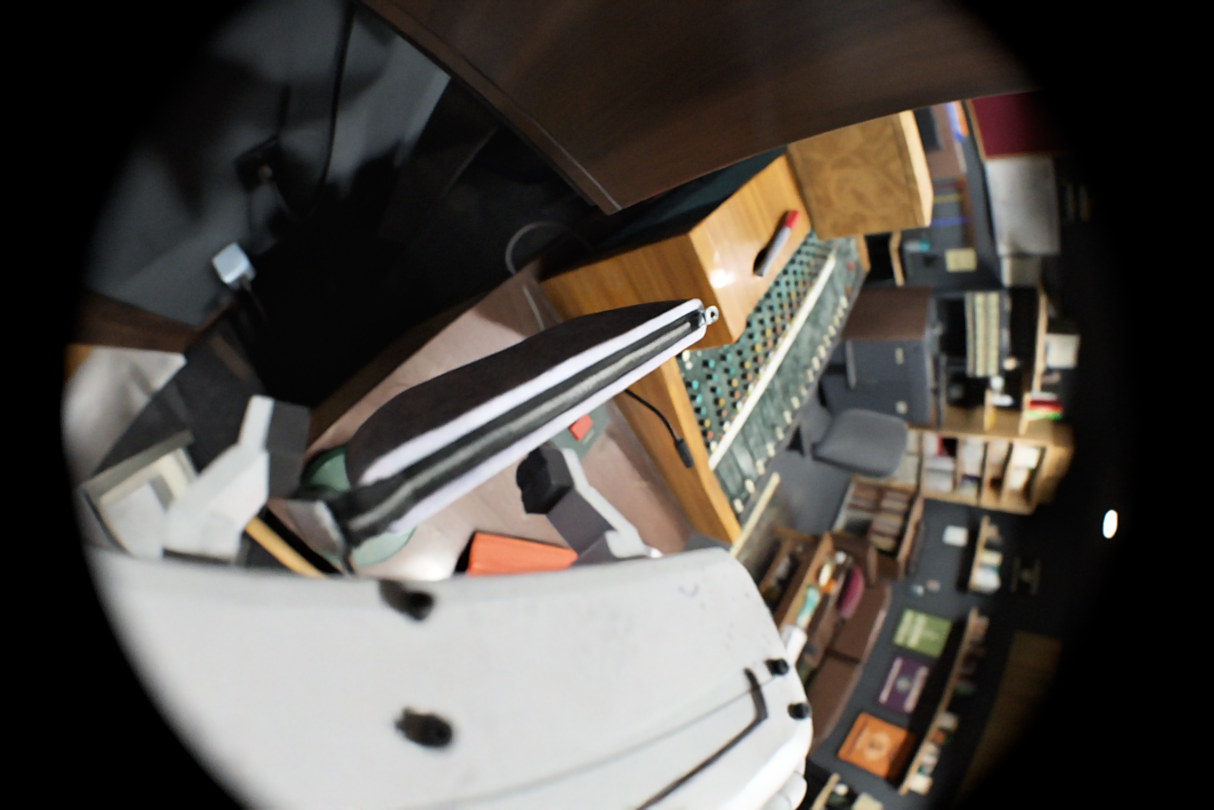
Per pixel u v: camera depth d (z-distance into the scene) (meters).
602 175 0.229
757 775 0.066
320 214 0.757
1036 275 1.704
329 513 0.077
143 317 0.403
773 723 0.081
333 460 0.378
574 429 0.551
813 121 0.138
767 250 0.419
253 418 0.069
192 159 0.262
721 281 0.362
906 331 2.141
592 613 0.079
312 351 0.946
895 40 0.087
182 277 0.449
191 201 0.322
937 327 2.060
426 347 0.455
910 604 2.790
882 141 0.366
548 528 0.583
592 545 0.115
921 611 2.677
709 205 0.411
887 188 0.400
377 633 0.051
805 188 0.480
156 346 0.523
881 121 0.350
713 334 0.396
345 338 1.002
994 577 2.312
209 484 0.053
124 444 0.597
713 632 0.096
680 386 0.534
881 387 2.465
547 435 0.121
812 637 2.458
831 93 0.122
